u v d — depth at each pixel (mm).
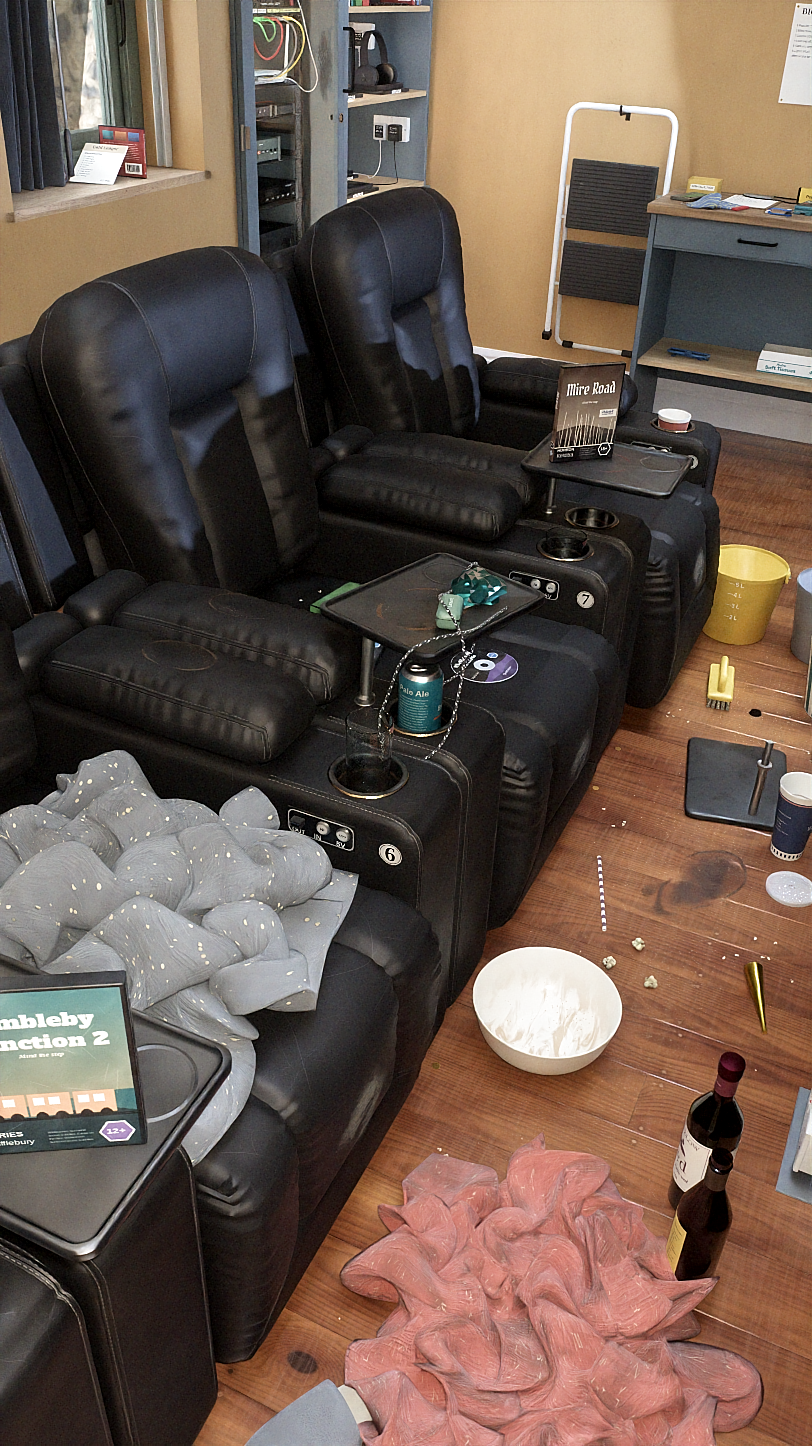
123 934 1282
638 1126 1768
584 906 2183
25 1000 824
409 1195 1604
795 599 3300
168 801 1593
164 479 1890
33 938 1297
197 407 2040
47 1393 969
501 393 2968
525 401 2959
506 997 1945
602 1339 1418
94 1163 918
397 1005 1458
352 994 1401
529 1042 1893
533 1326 1437
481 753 1695
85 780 1579
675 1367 1397
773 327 4258
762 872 2284
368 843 1555
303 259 2433
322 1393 1351
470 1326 1415
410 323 2675
